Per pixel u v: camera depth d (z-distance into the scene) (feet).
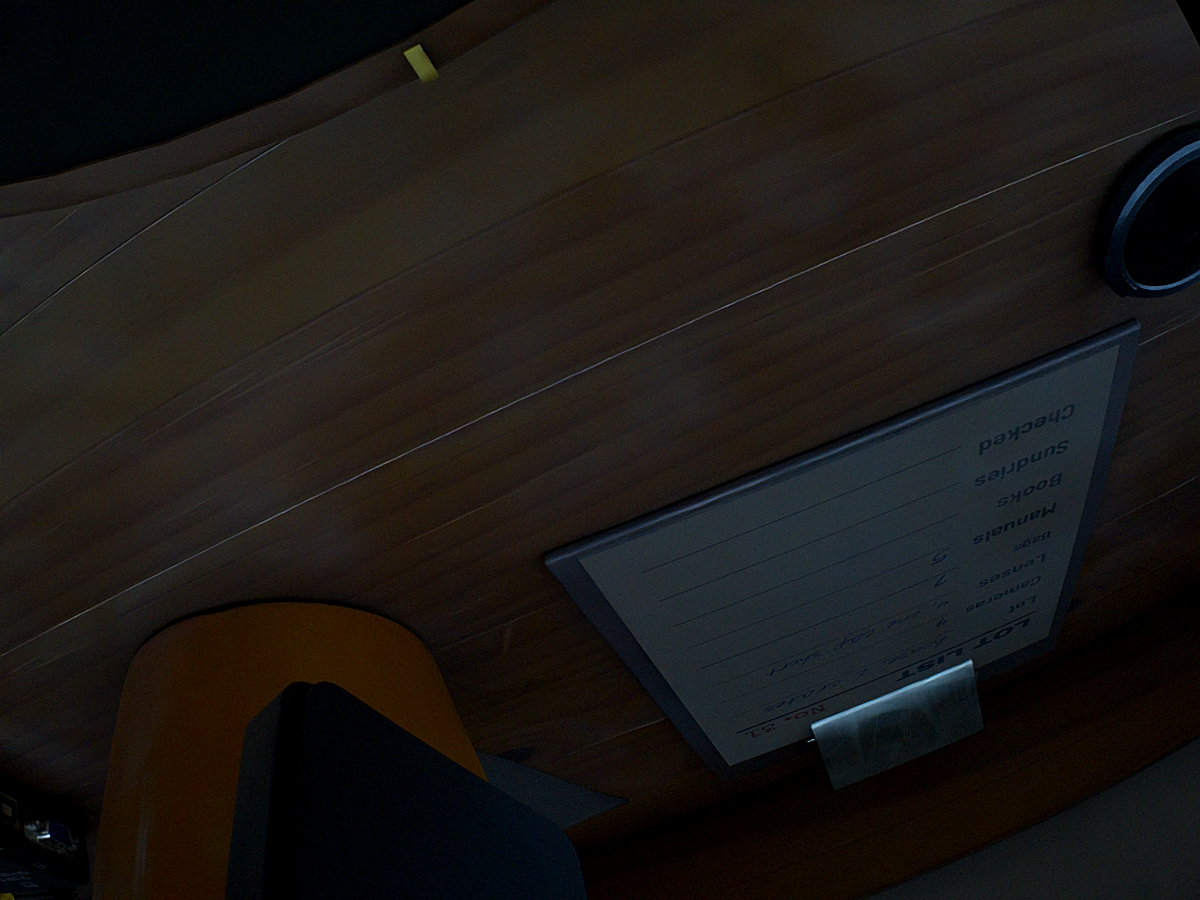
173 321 0.515
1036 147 0.571
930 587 1.029
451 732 0.767
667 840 1.539
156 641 0.738
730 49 0.471
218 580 0.720
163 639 0.734
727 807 1.533
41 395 0.525
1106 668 1.411
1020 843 1.393
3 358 0.493
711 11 0.450
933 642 1.169
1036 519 0.970
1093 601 1.288
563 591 0.859
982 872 1.394
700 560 0.846
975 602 1.103
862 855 1.416
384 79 0.347
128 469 0.597
